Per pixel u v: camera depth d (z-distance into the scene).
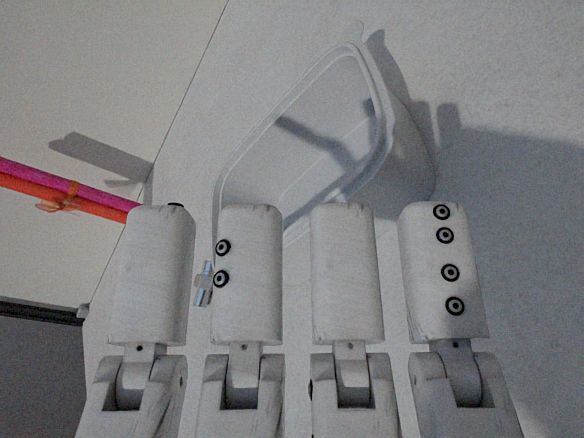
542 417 0.175
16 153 0.670
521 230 0.206
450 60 0.279
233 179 0.362
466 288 0.076
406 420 0.222
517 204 0.212
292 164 0.362
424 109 0.284
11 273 0.735
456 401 0.071
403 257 0.085
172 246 0.081
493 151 0.232
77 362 1.001
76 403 1.044
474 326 0.074
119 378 0.072
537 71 0.227
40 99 0.658
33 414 0.986
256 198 0.377
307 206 0.353
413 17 0.324
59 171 0.710
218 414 0.066
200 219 0.526
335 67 0.285
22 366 0.939
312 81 0.294
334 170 0.339
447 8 0.297
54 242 0.750
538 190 0.206
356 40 0.263
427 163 0.255
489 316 0.205
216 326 0.075
